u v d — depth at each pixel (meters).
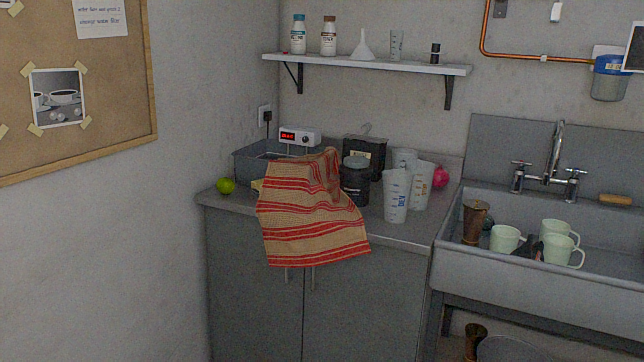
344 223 1.363
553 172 1.369
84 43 1.056
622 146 1.510
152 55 1.267
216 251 1.610
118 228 1.261
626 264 1.450
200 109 1.500
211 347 1.817
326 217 1.395
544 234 1.412
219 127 1.615
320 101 1.911
